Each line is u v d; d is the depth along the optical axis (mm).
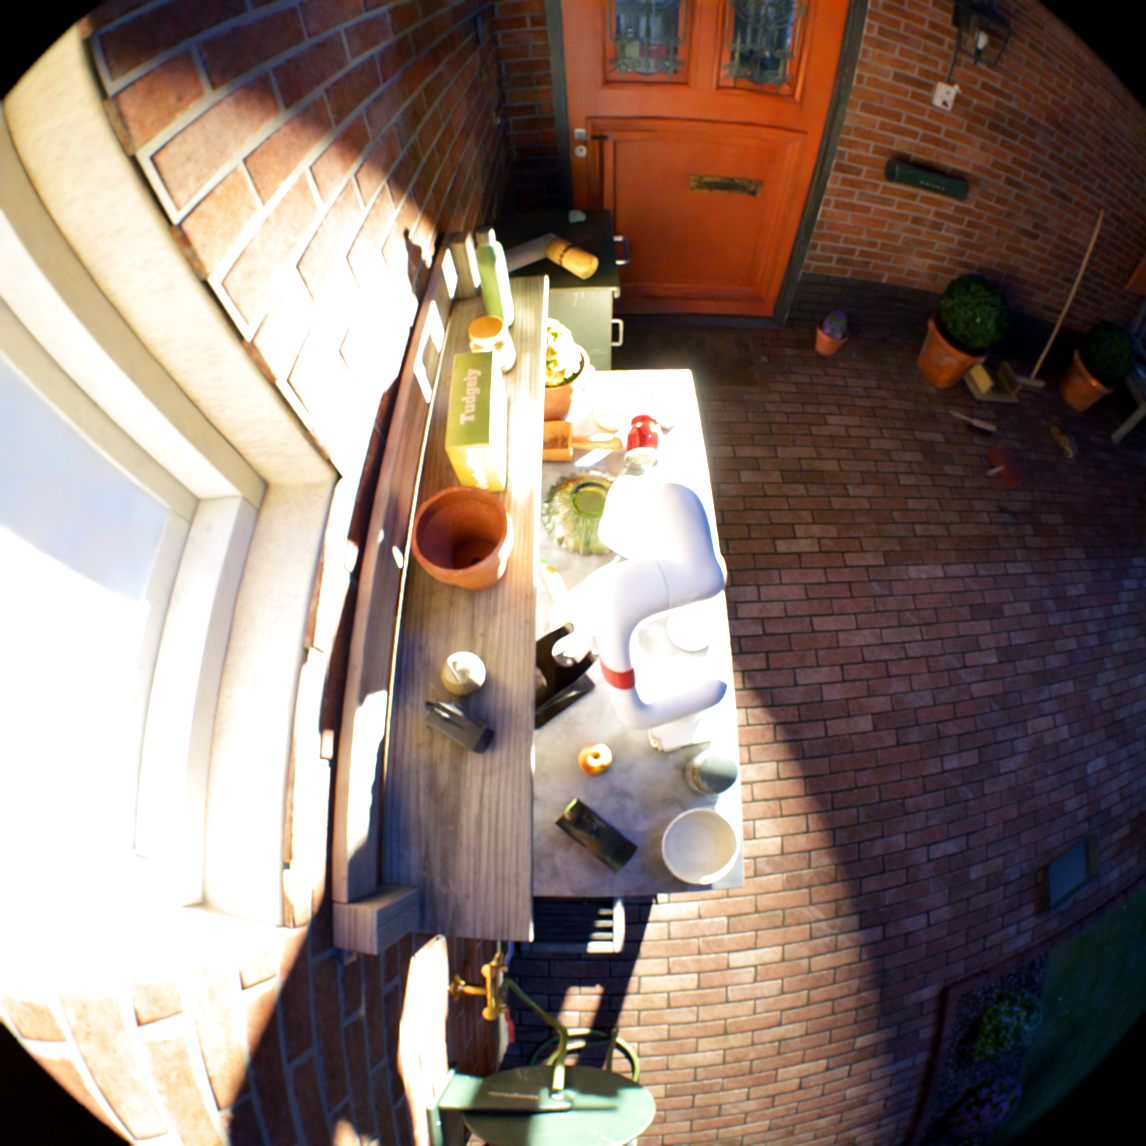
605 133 1716
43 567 308
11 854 194
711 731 873
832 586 1948
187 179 247
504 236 1402
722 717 953
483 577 644
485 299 889
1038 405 2337
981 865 1416
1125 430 2076
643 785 909
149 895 305
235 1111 185
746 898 1490
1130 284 1477
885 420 2289
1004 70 911
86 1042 100
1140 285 1471
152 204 234
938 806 1547
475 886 566
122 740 381
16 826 222
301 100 360
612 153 1805
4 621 259
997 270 1945
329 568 531
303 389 466
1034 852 1388
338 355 542
